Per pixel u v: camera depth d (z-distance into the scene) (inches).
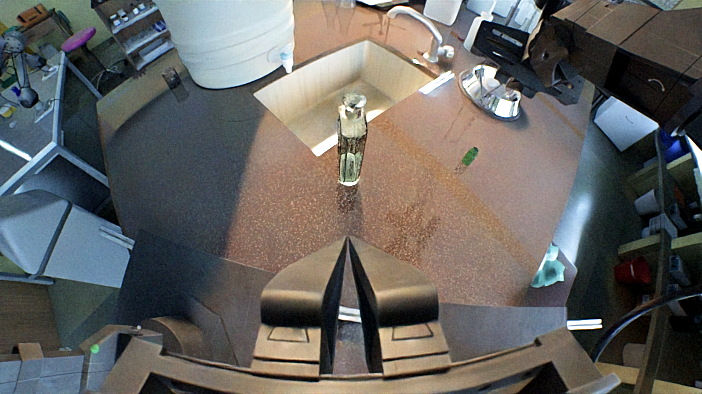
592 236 57.25
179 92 22.57
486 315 14.28
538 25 6.74
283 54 20.40
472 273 16.50
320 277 3.24
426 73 26.29
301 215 17.58
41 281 36.09
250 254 16.19
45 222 22.54
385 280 3.08
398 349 2.33
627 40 2.95
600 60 3.75
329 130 31.47
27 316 29.89
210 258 14.80
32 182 42.95
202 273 14.34
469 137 21.67
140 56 73.17
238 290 14.17
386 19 30.84
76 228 28.68
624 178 70.45
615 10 3.17
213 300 13.72
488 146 21.46
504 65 8.53
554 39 4.72
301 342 2.43
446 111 22.82
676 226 41.39
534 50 6.11
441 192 19.01
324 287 2.94
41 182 43.27
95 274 33.33
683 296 3.19
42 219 22.00
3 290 27.38
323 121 32.00
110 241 37.56
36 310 32.81
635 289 49.79
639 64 2.96
